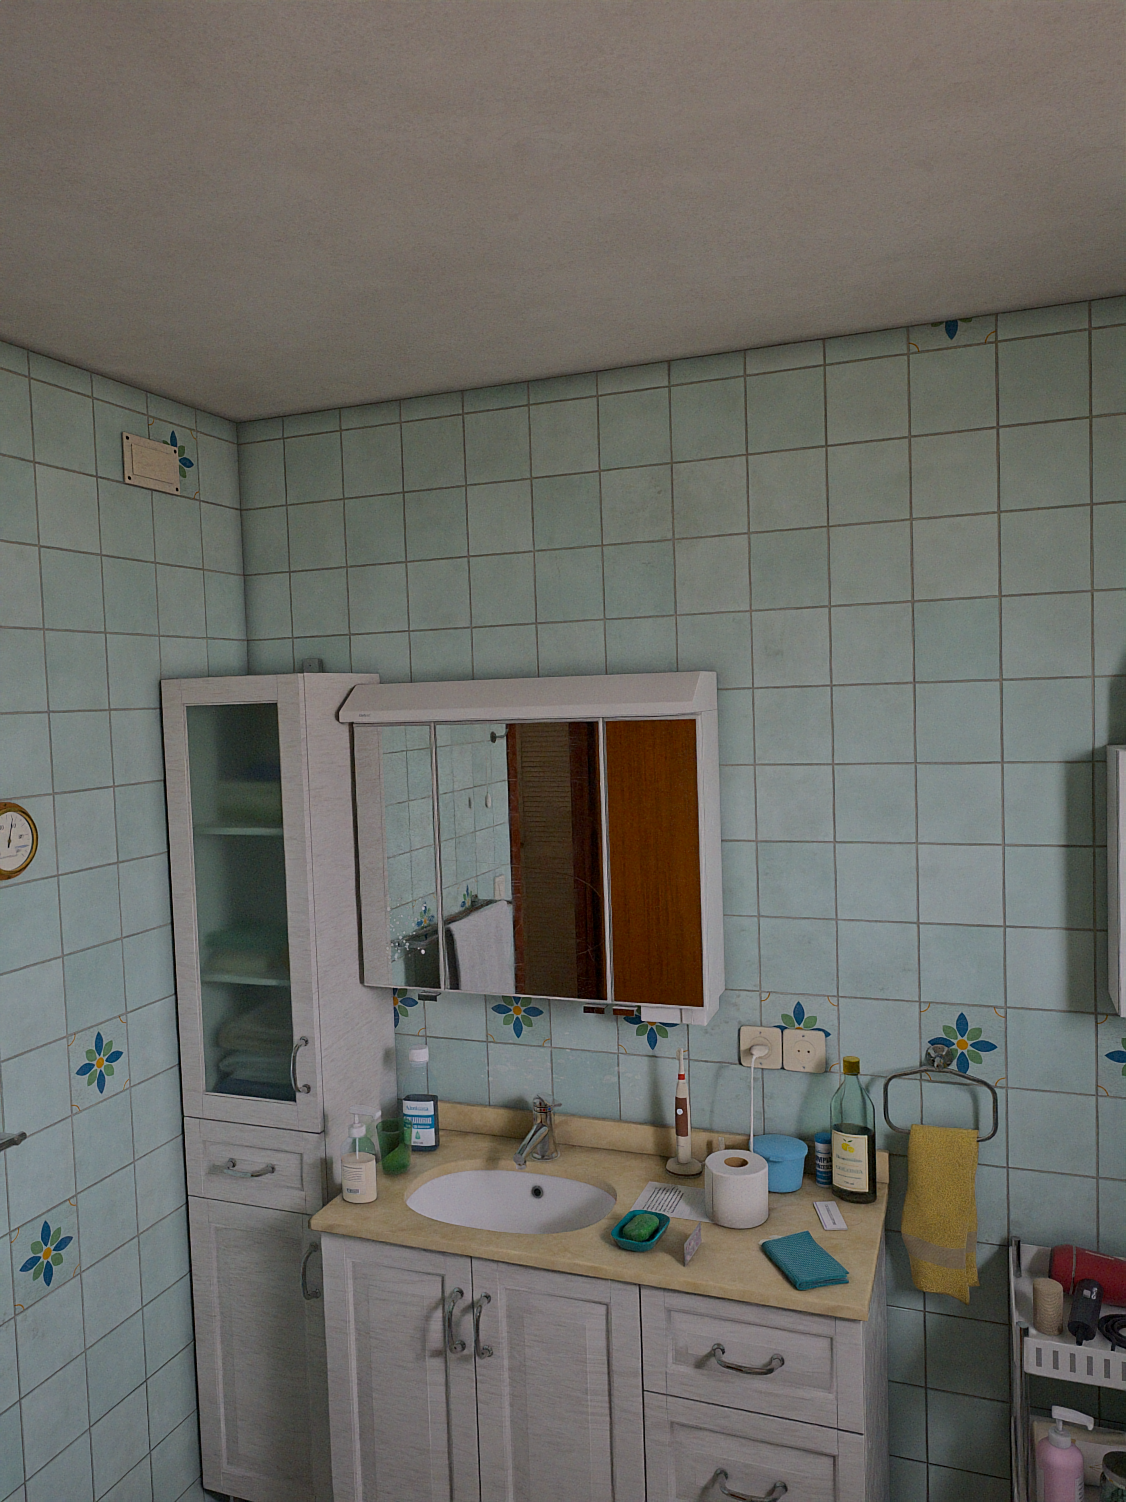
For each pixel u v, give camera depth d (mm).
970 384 1960
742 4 1040
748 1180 1917
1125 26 1096
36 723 1964
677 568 2168
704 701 2052
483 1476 1944
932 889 2034
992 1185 2029
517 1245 1892
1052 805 1954
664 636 2186
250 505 2512
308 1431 2239
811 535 2073
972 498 1970
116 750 2145
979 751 1991
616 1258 1837
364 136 1259
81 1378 2041
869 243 1614
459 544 2332
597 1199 2155
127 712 2174
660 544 2178
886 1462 2061
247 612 2532
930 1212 1994
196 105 1183
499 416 2282
